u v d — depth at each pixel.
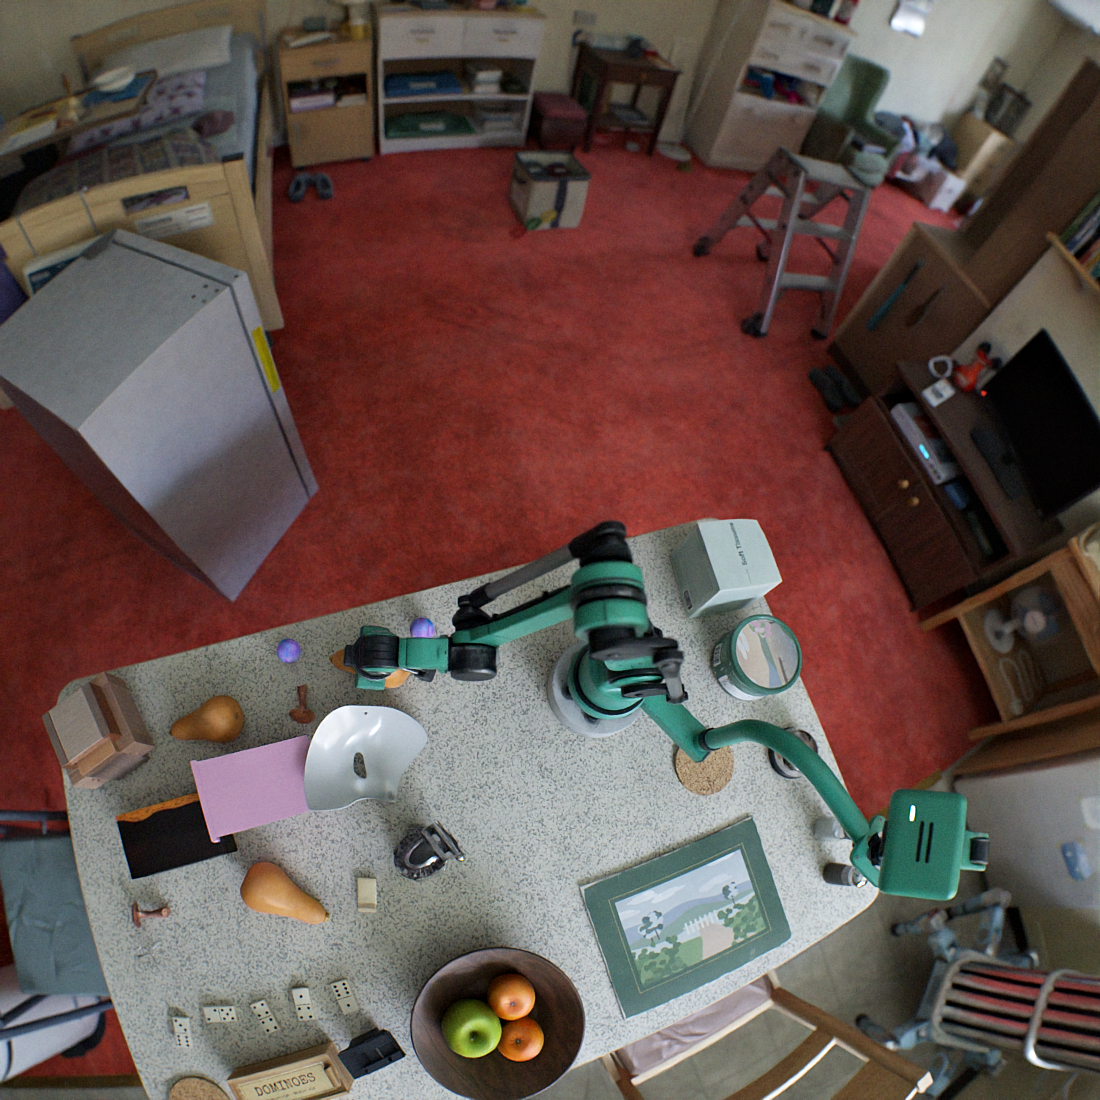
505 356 2.053
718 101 2.840
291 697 0.735
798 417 2.206
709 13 2.482
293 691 0.739
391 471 1.759
